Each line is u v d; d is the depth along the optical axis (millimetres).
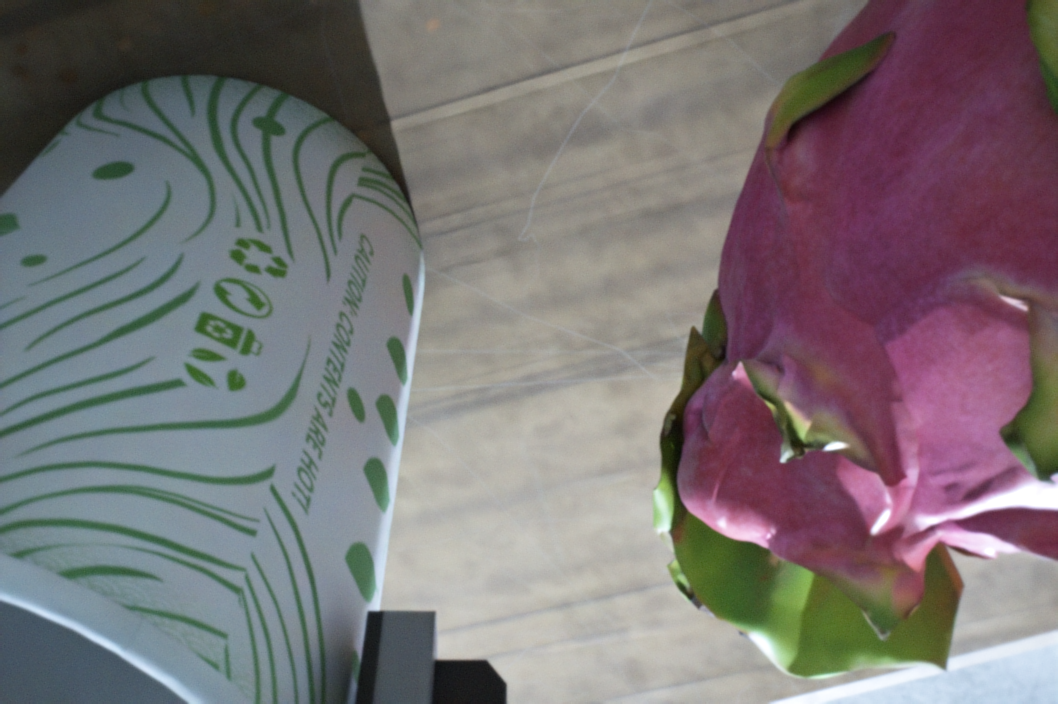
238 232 266
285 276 265
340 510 248
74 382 232
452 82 294
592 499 328
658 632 340
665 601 336
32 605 202
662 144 295
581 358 315
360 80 296
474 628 345
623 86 291
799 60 285
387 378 276
